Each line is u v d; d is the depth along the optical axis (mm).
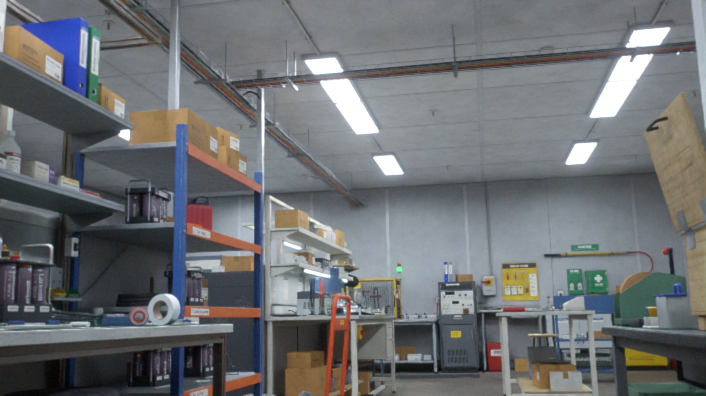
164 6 4812
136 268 3696
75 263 3061
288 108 7188
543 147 9088
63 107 2680
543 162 9982
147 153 3177
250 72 6124
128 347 2058
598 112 7402
